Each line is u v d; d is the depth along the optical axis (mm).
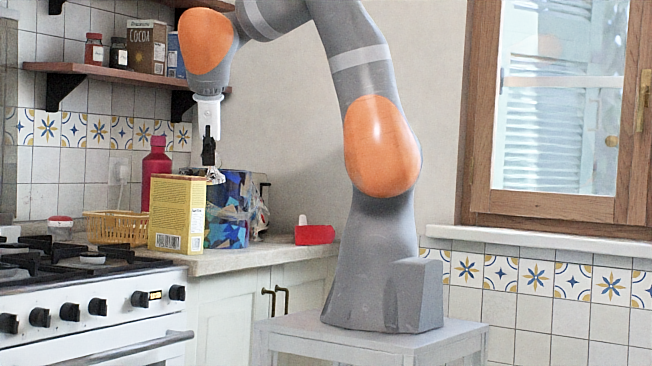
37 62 2573
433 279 2072
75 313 1933
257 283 2600
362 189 2067
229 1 3192
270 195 3125
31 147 2643
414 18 2889
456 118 2829
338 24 2057
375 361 1932
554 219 2750
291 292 2774
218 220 2533
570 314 2675
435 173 2861
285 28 2206
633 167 2607
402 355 1900
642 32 2596
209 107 2367
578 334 2666
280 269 2701
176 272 2256
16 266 1970
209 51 2291
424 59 2875
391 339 1961
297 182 3078
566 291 2679
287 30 2217
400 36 2910
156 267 2224
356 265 2069
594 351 2647
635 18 2620
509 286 2752
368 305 2040
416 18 2886
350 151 2043
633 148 2607
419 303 2032
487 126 2807
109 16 2880
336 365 2373
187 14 2286
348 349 1963
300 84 3071
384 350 1919
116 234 2685
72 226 2781
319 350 1999
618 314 2617
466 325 2173
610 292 2625
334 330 2025
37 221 2682
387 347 1916
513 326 2748
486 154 2809
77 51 2773
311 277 2863
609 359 2630
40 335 1895
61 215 2610
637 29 2617
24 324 1858
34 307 1876
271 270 2659
